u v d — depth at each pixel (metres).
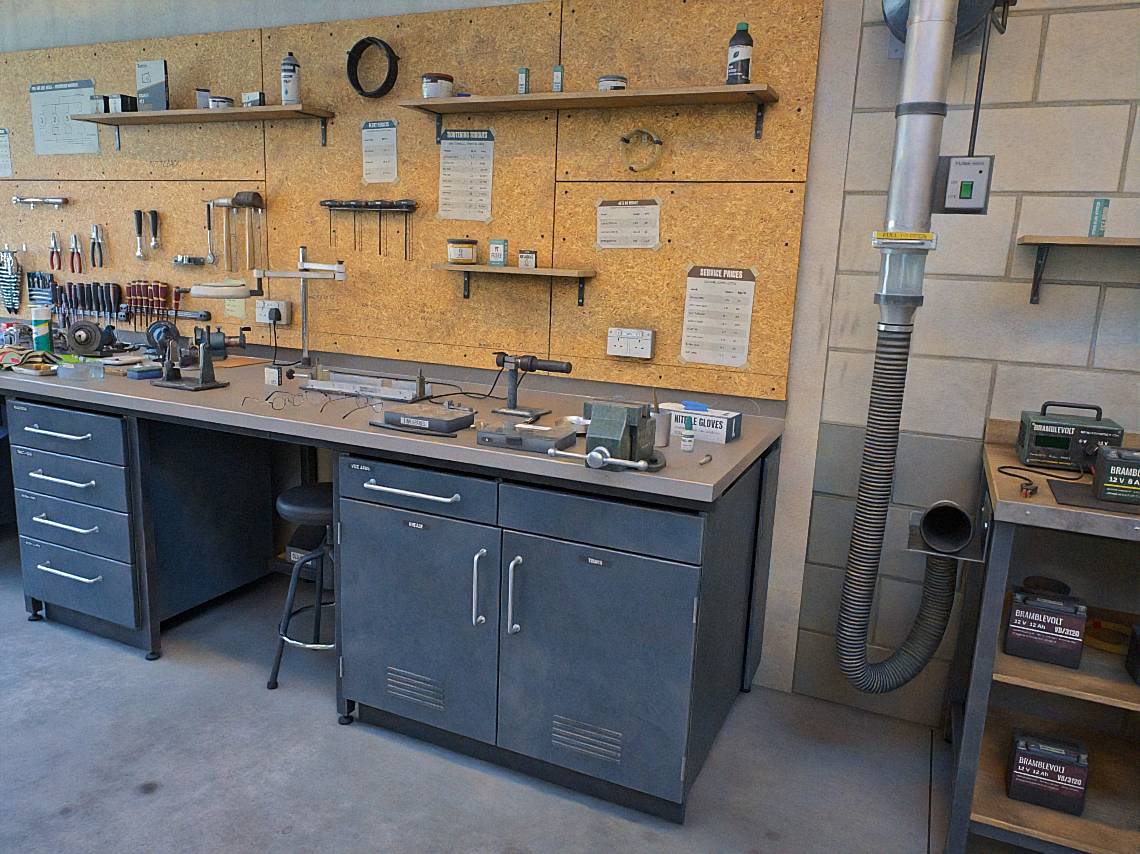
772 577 2.631
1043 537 2.290
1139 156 2.060
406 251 2.920
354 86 2.861
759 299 2.469
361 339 3.105
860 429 2.445
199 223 3.347
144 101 3.231
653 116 2.510
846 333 2.417
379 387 2.657
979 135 2.195
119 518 2.614
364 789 2.106
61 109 3.567
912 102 1.830
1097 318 2.156
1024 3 2.106
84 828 1.925
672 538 1.839
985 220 2.222
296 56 3.016
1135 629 1.824
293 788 2.098
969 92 2.188
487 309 2.859
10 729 2.297
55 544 2.780
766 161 2.395
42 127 3.635
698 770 2.064
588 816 2.040
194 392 2.549
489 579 2.062
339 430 2.139
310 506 2.424
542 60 2.628
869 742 2.410
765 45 2.345
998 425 2.263
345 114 2.970
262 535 3.146
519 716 2.093
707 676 2.028
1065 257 2.160
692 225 2.516
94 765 2.156
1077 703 2.323
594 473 1.853
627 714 1.961
